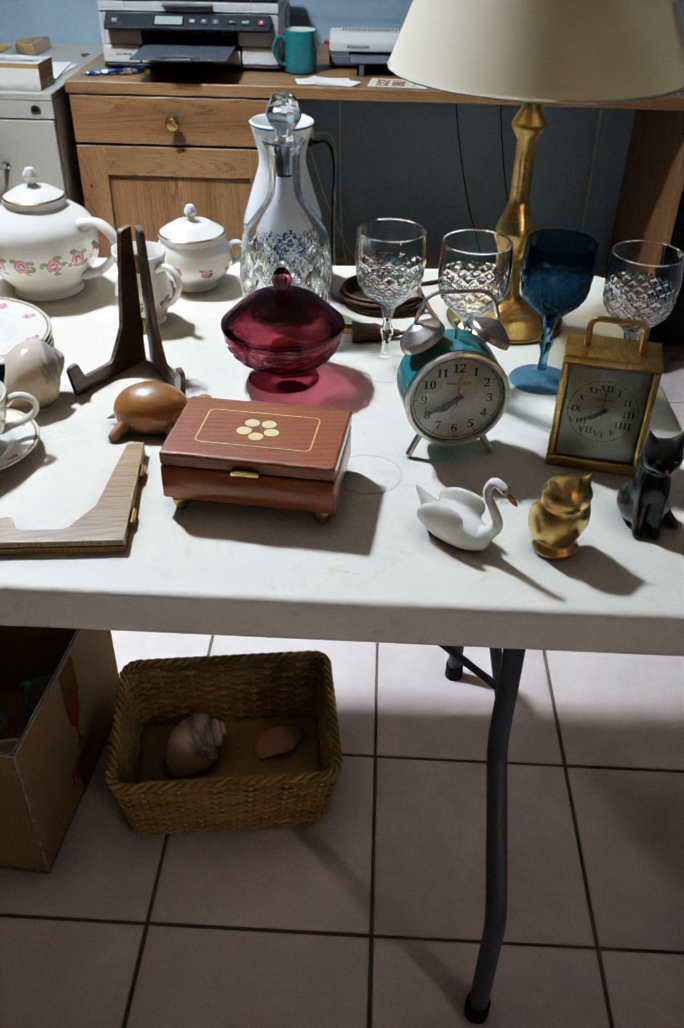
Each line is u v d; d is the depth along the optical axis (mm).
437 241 2977
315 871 1356
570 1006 1205
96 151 2277
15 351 919
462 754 1533
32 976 1224
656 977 1237
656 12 856
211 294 1190
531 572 752
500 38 846
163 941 1266
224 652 1713
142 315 1092
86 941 1264
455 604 721
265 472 769
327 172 2864
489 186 2866
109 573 742
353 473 864
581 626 722
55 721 1311
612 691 1651
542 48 838
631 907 1318
